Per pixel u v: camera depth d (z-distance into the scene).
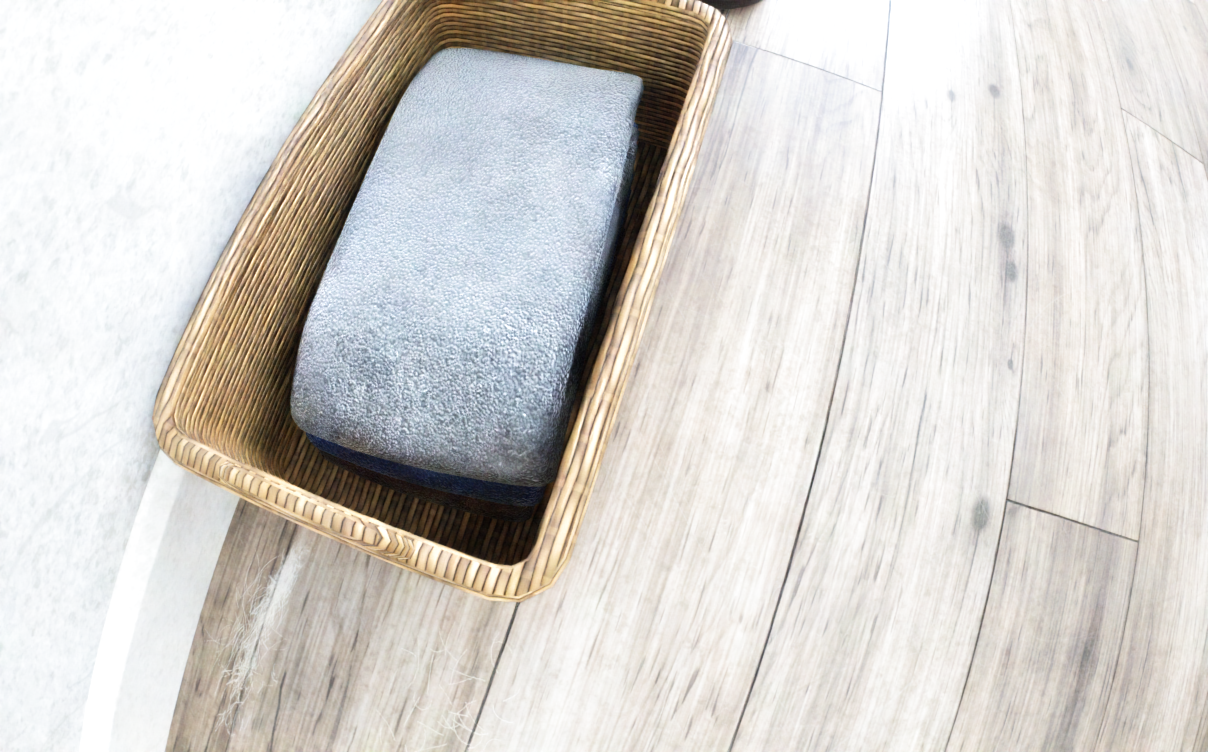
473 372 0.343
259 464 0.403
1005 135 0.578
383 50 0.407
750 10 0.610
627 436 0.469
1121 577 0.439
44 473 0.254
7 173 0.187
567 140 0.397
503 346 0.345
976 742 0.399
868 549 0.447
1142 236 0.552
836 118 0.568
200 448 0.297
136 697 0.336
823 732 0.405
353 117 0.403
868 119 0.570
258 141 0.366
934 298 0.513
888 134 0.566
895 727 0.405
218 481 0.293
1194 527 0.453
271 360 0.396
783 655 0.423
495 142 0.396
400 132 0.395
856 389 0.485
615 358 0.317
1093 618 0.428
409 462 0.350
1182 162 0.599
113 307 0.285
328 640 0.414
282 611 0.418
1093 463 0.471
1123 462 0.472
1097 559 0.445
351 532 0.259
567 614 0.429
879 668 0.420
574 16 0.431
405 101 0.404
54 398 0.254
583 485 0.299
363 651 0.413
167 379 0.305
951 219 0.539
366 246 0.365
